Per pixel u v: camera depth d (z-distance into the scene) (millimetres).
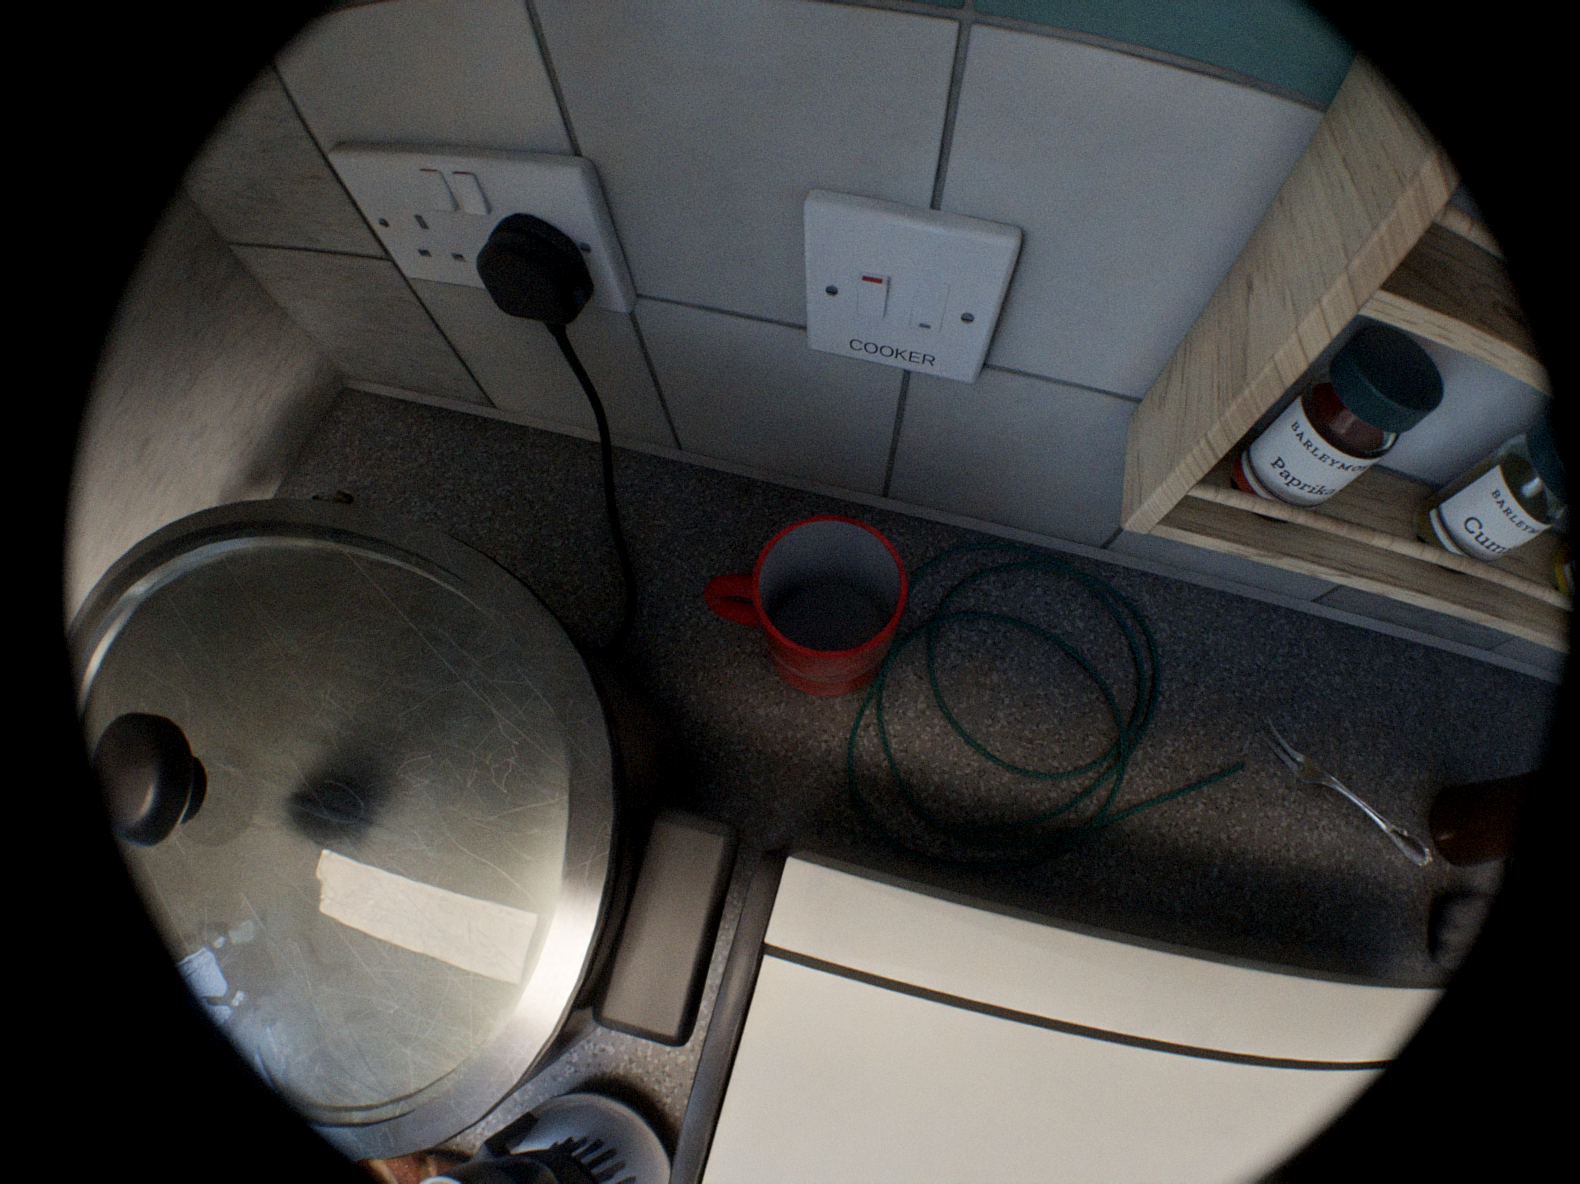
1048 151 210
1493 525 235
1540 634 259
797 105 219
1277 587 418
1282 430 248
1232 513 283
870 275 269
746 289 309
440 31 215
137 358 330
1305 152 177
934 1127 189
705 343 354
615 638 391
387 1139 164
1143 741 392
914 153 225
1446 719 392
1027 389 320
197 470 398
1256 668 409
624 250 305
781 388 373
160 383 353
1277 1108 182
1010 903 358
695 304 330
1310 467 242
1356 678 405
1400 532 279
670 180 262
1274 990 194
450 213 295
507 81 233
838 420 386
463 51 222
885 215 243
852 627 419
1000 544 441
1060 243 242
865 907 208
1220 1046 188
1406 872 355
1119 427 326
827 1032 198
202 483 404
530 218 283
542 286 293
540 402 460
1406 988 190
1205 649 415
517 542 448
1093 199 221
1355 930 344
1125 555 435
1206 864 363
